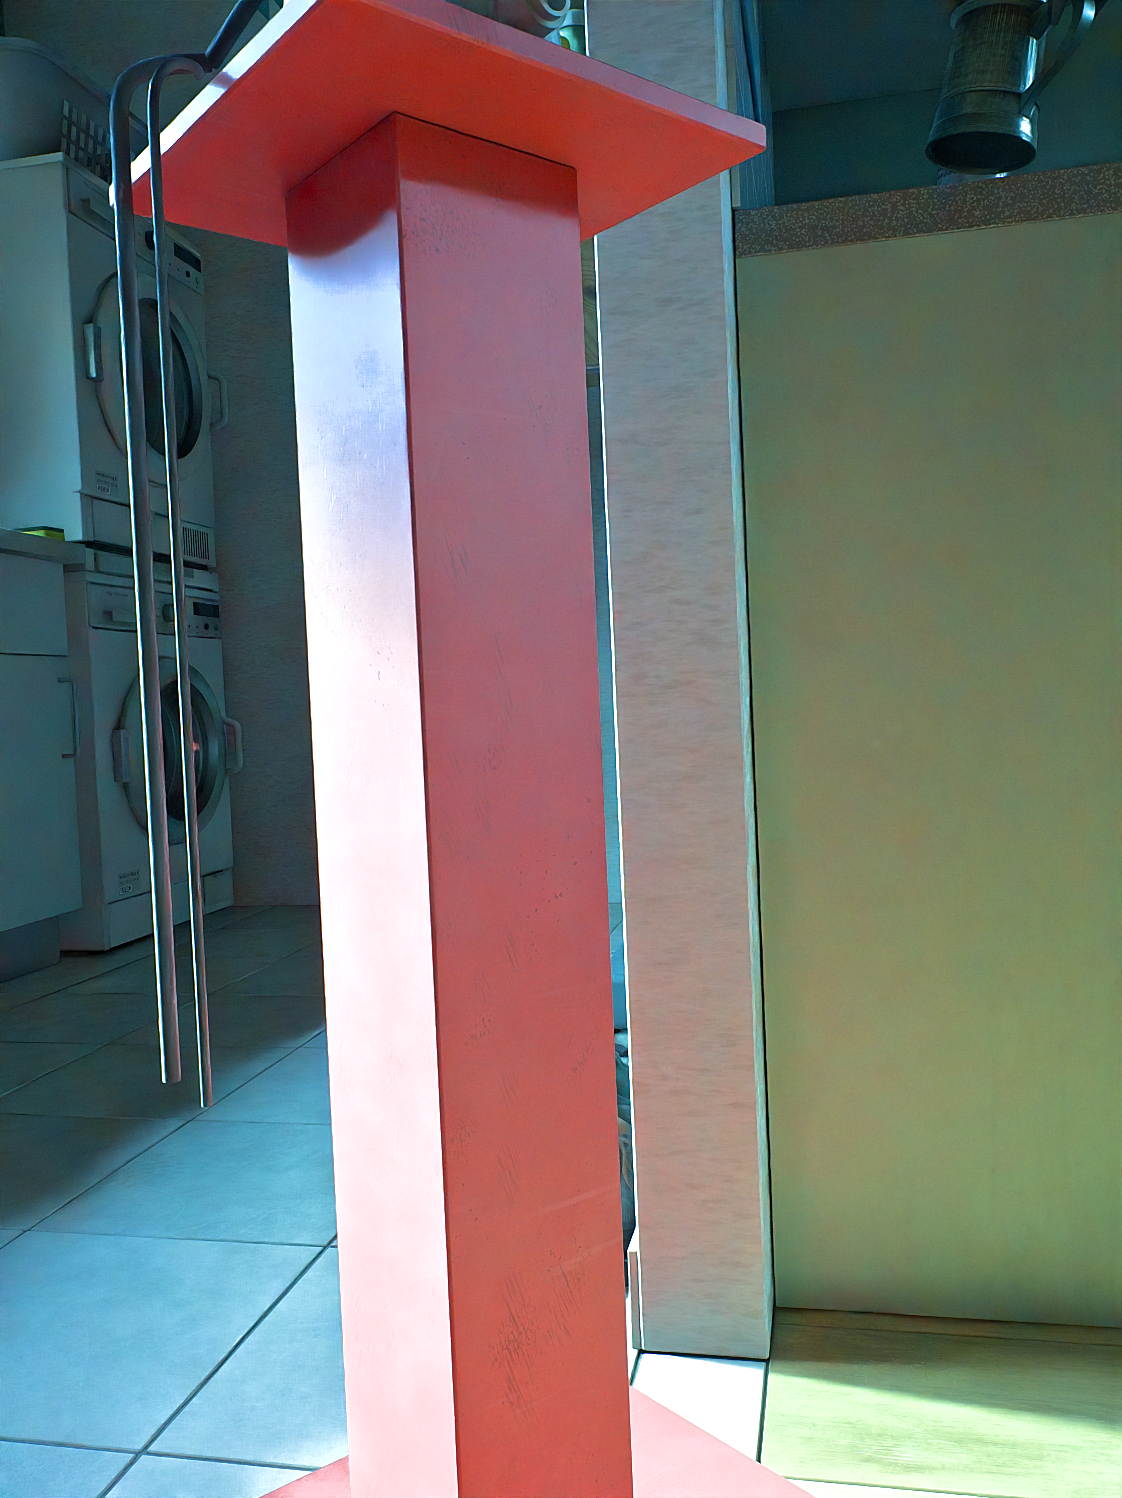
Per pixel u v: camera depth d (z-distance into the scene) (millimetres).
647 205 616
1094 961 964
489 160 537
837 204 980
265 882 3339
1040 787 967
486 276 536
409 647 520
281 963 2556
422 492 515
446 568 522
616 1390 583
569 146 547
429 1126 528
